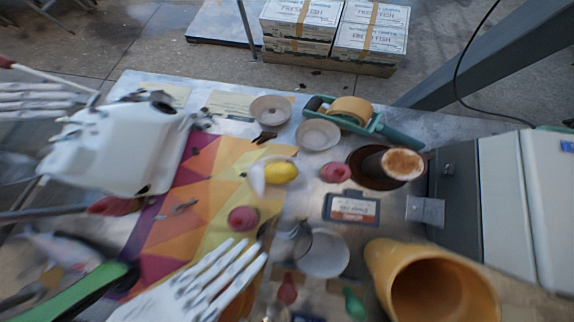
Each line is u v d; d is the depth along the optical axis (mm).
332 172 314
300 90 1458
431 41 1629
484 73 527
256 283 309
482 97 1444
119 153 248
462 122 409
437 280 260
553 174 204
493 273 316
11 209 338
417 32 1663
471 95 1450
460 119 412
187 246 326
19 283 309
